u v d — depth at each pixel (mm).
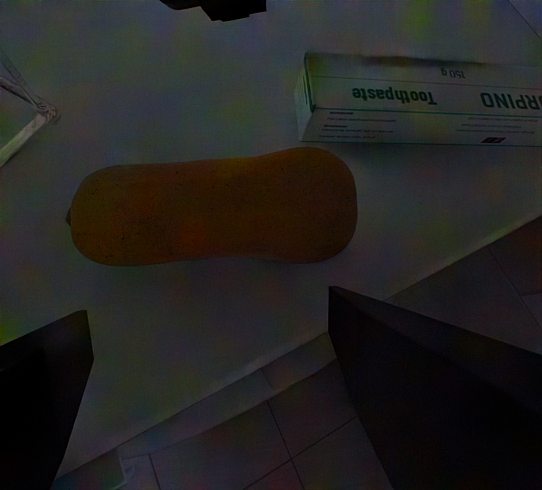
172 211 145
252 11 99
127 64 223
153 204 144
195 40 240
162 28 239
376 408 52
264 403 922
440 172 235
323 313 187
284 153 162
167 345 169
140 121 210
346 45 263
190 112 218
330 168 154
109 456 216
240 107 226
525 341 506
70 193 187
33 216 180
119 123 207
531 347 501
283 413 921
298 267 194
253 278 188
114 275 176
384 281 200
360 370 56
